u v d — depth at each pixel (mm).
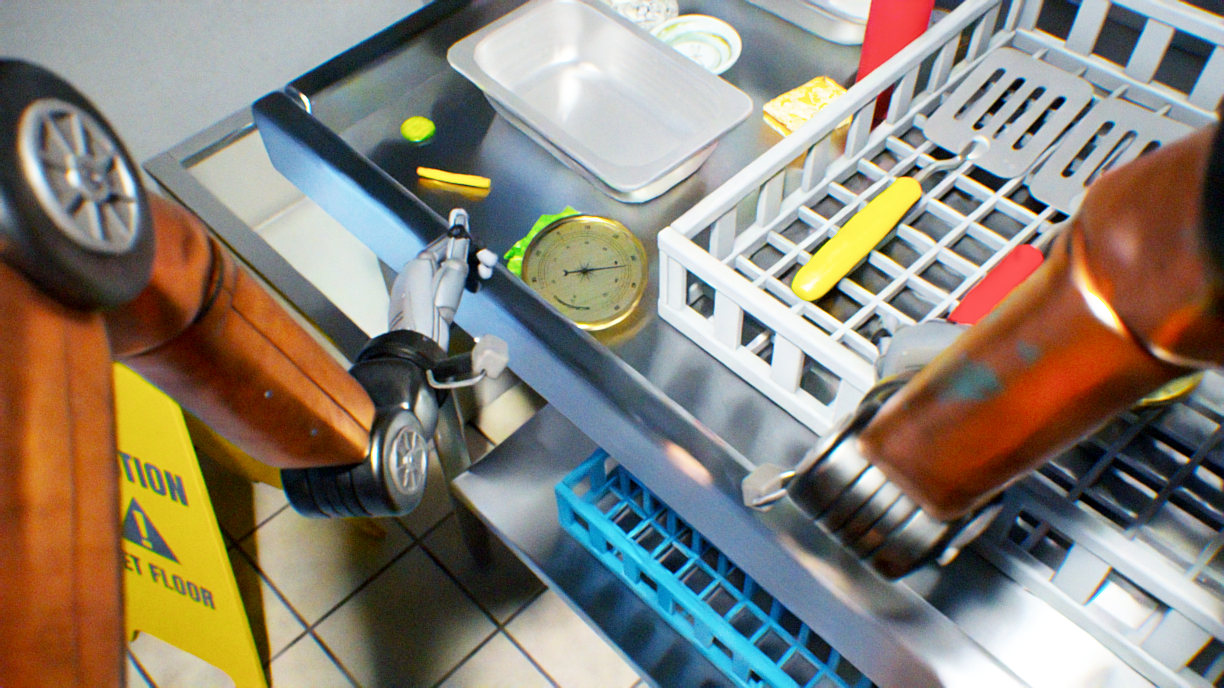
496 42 1065
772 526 735
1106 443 826
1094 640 736
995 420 431
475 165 1041
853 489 526
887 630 691
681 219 848
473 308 898
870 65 1014
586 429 868
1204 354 356
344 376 623
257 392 550
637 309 924
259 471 1669
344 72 1048
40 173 385
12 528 341
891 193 923
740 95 986
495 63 1078
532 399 1930
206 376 525
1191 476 807
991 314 442
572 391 843
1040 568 744
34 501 351
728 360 873
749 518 743
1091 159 961
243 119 2003
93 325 407
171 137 1991
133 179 446
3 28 1693
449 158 1048
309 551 1770
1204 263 333
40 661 334
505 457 1530
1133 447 823
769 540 737
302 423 584
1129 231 363
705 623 1268
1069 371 396
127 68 1861
